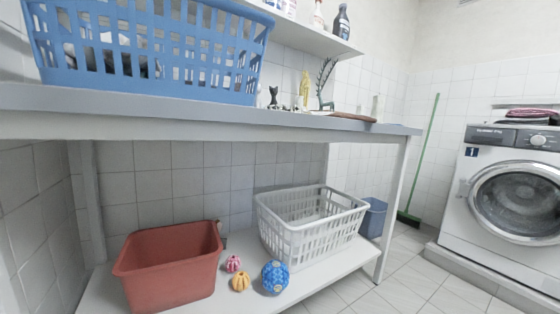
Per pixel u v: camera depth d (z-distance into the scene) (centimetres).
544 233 78.7
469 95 145.9
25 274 42.8
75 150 68.6
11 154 41.0
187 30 41.1
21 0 28.2
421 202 179.0
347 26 107.9
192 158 92.2
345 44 99.0
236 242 96.7
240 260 77.8
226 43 45.6
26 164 46.0
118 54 36.6
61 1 30.4
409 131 77.5
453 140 156.4
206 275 61.2
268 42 101.6
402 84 182.2
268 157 115.4
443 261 113.9
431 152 171.0
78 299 68.0
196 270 59.0
